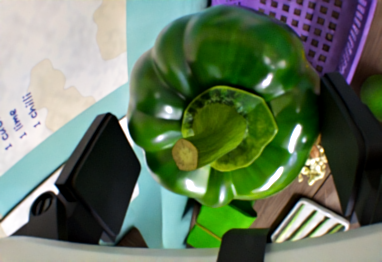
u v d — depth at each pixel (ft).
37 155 0.757
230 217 2.020
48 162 0.817
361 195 0.185
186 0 1.066
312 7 1.125
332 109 0.235
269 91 0.280
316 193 1.805
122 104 1.059
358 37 0.882
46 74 0.643
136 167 0.362
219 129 0.277
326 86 0.242
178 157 0.241
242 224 1.996
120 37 0.836
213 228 2.241
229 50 0.263
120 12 0.772
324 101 0.263
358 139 0.174
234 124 0.287
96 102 0.915
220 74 0.280
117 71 0.912
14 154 0.646
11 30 0.470
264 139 0.304
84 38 0.703
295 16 1.201
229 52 0.264
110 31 0.781
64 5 0.575
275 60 0.257
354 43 0.934
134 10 0.842
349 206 0.209
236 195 0.346
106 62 0.840
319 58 1.269
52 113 0.729
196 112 0.307
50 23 0.568
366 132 0.171
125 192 0.322
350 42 1.017
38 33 0.550
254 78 0.269
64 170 0.243
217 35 0.261
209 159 0.245
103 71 0.849
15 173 0.690
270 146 0.309
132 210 1.614
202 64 0.273
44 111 0.696
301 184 1.845
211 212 2.124
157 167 0.327
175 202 2.324
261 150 0.310
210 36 0.262
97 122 0.306
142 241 1.641
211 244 2.410
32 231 0.194
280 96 0.284
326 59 1.236
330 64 1.238
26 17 0.491
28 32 0.520
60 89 0.717
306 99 0.276
